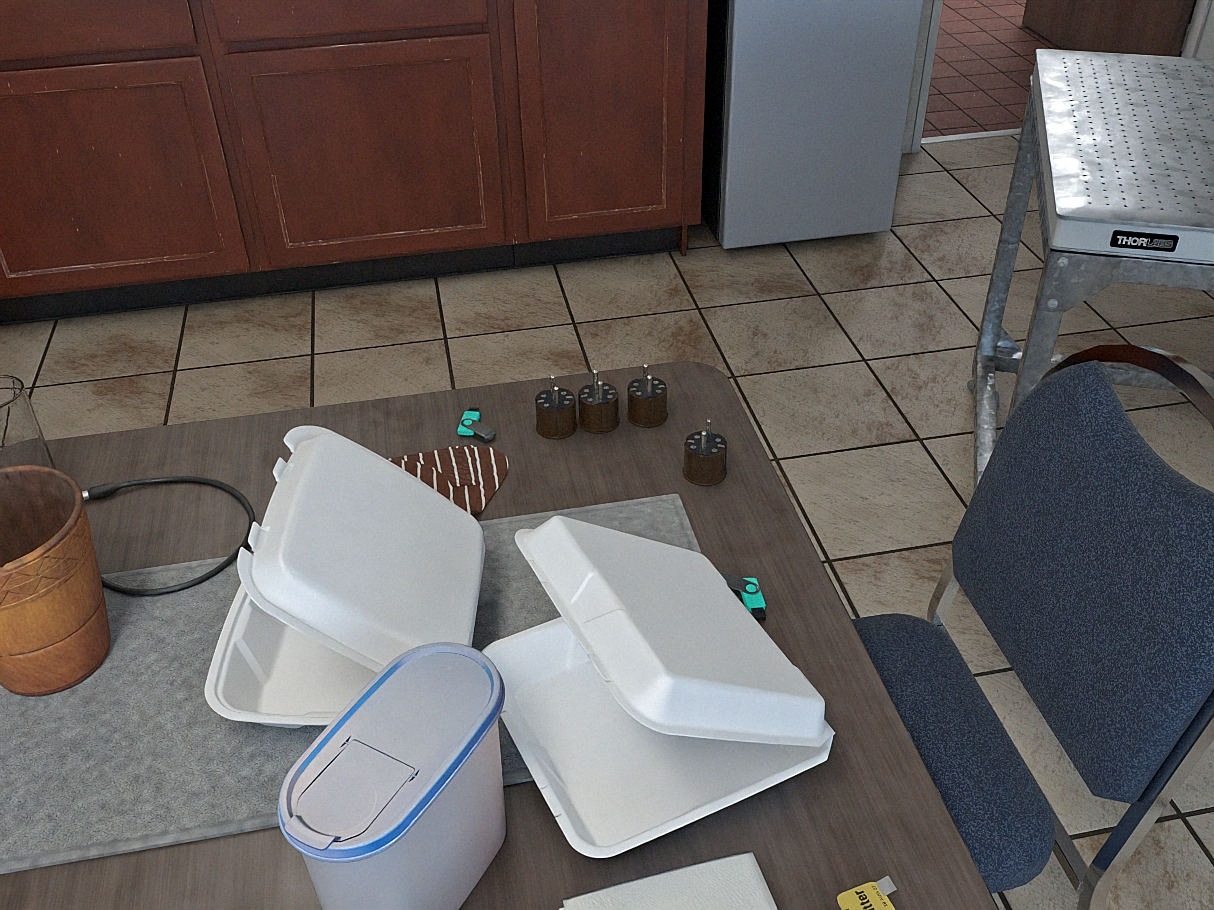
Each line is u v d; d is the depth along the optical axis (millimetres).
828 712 1001
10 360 2881
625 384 1411
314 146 2827
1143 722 1112
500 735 982
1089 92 2051
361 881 738
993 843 1218
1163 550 1086
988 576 1362
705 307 3035
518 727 936
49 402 2730
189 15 2586
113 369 2840
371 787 747
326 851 708
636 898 849
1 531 1035
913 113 3721
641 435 1327
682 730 798
